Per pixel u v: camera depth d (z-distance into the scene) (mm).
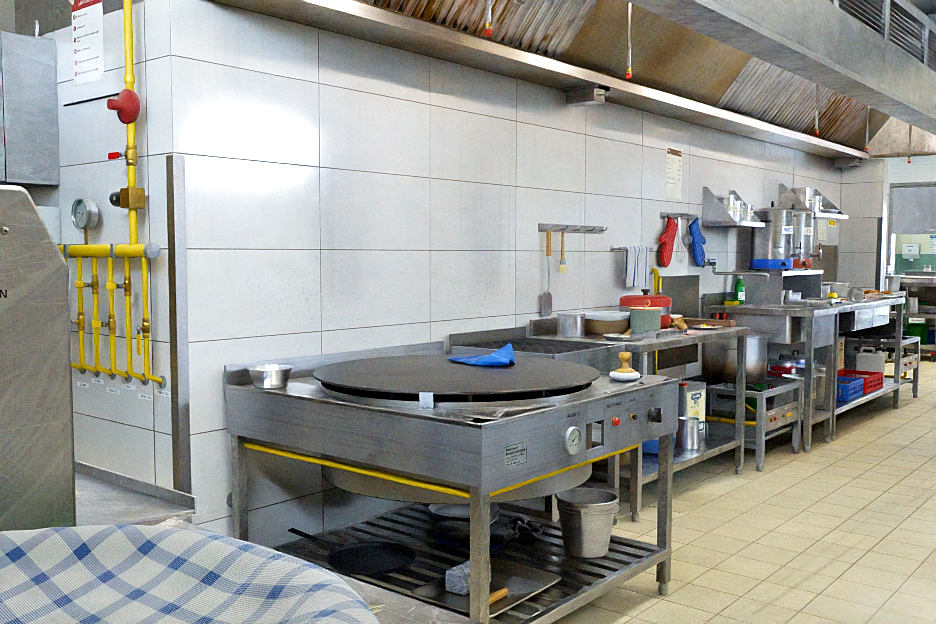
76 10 3126
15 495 751
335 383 2708
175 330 2836
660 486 3103
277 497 3176
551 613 2560
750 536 3784
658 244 5275
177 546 643
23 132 3162
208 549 636
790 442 5674
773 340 5486
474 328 3986
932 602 3069
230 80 2944
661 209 5283
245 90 2991
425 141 3682
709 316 5719
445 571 2883
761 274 5648
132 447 3046
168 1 2766
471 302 3961
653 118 5156
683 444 4560
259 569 602
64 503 784
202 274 2897
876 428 6135
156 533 659
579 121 4562
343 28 3217
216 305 2943
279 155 3112
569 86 4325
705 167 5712
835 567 3411
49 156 3236
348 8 3009
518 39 3803
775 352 6793
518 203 4194
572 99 4365
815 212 6519
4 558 630
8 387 743
